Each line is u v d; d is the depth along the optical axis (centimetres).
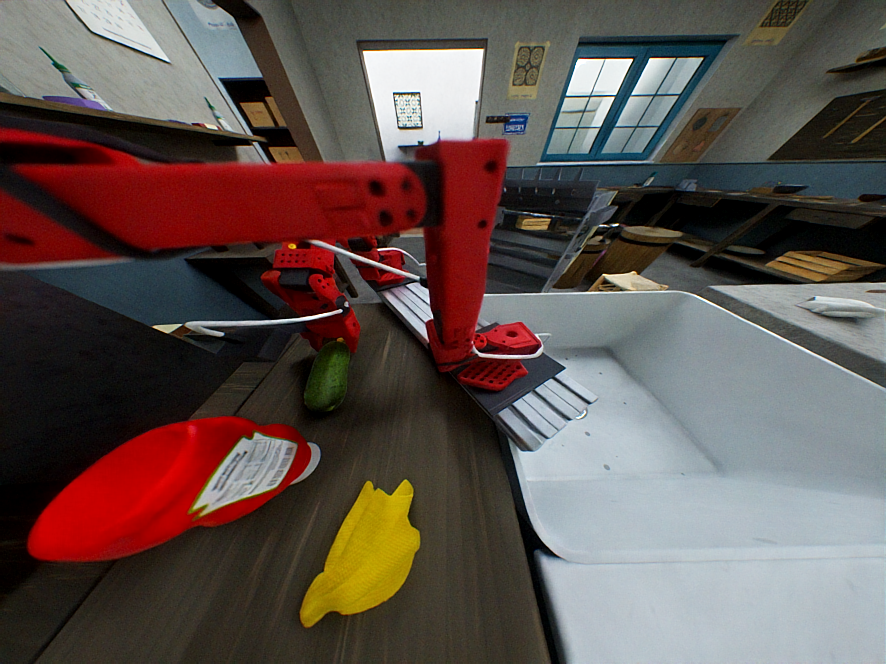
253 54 149.0
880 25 155.4
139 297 76.8
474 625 13.3
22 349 18.1
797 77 191.5
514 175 274.3
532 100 215.5
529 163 263.1
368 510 16.3
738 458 39.0
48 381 19.2
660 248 160.8
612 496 29.3
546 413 21.2
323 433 23.1
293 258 20.5
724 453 40.8
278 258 20.5
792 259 173.5
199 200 5.2
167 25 87.7
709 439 43.1
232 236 6.0
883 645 12.6
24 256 5.4
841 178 172.4
